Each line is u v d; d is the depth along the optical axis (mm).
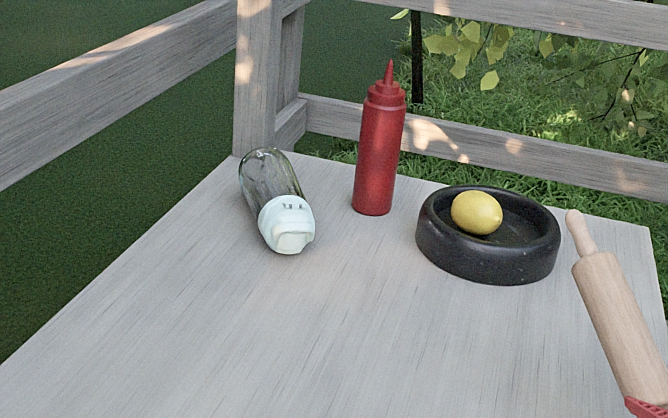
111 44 954
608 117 2851
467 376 733
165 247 886
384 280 869
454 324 807
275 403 674
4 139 753
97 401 655
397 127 949
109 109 934
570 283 903
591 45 3751
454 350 767
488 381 729
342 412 672
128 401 658
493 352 770
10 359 691
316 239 937
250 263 873
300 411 668
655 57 3843
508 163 1778
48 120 817
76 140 878
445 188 987
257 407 667
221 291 818
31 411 637
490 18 1647
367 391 700
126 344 725
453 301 845
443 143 1803
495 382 729
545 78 3333
